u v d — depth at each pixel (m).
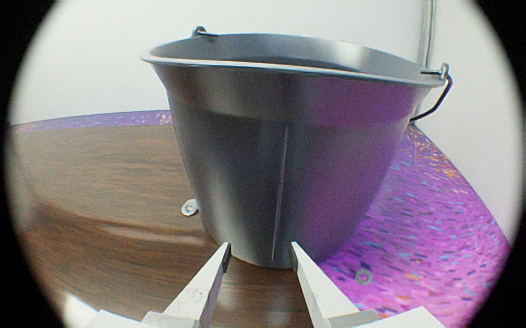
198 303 0.080
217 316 0.204
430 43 0.505
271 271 0.258
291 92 0.122
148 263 0.250
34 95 0.584
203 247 0.282
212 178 0.198
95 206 0.317
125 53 0.558
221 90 0.132
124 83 0.609
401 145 0.535
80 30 0.490
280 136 0.149
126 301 0.198
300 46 0.361
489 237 0.262
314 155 0.156
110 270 0.228
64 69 0.553
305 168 0.163
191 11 0.511
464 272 0.220
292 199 0.183
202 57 0.306
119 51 0.552
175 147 0.482
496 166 0.308
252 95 0.129
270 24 0.538
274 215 0.197
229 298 0.224
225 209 0.216
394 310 0.201
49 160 0.414
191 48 0.289
